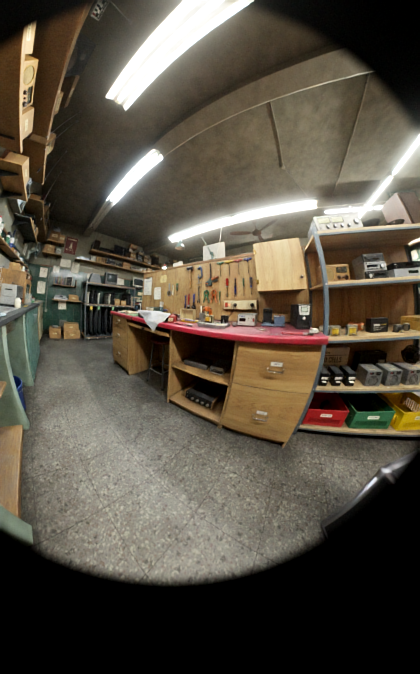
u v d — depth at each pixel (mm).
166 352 1796
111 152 1117
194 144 1053
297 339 430
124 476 220
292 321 722
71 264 2906
